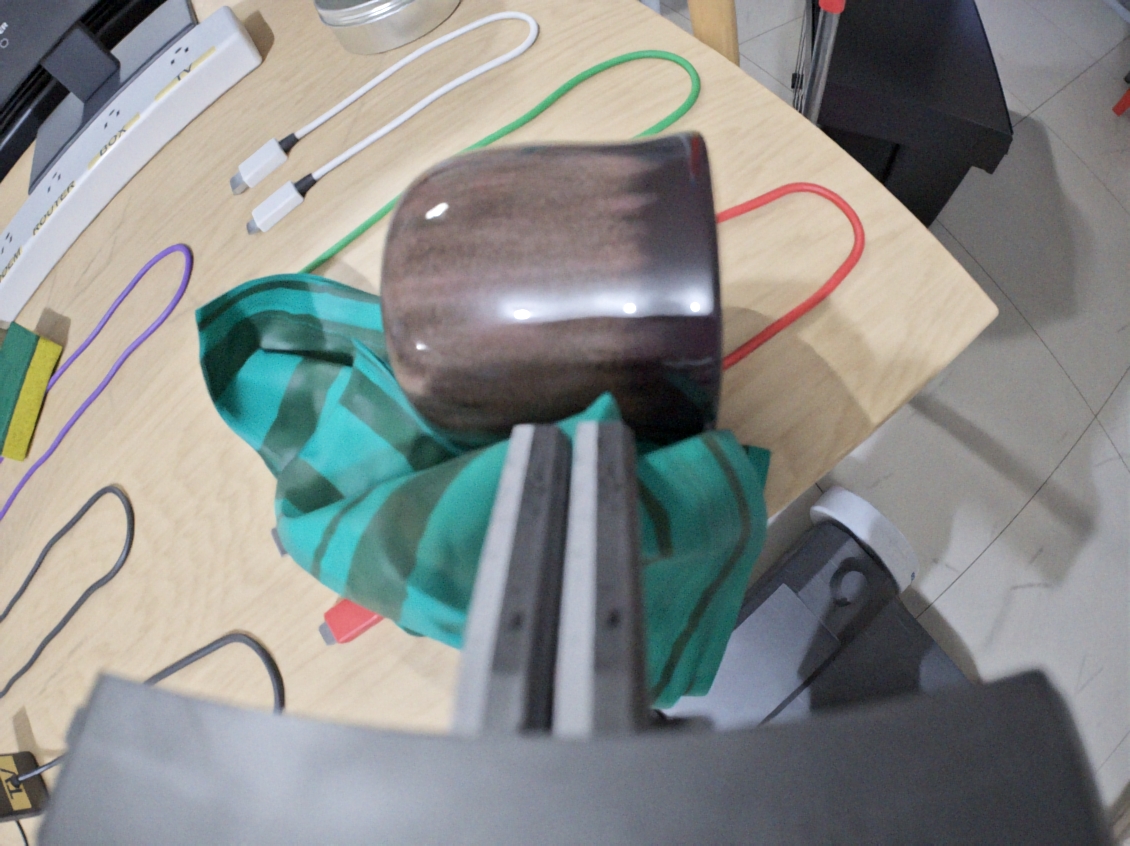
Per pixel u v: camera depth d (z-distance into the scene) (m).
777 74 1.175
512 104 0.243
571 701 0.052
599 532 0.073
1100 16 1.091
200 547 0.213
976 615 0.820
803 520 0.926
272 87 0.288
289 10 0.317
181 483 0.223
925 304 0.187
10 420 0.235
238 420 0.194
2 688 0.219
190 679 0.199
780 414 0.187
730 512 0.124
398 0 0.241
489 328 0.122
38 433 0.257
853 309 0.192
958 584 0.842
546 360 0.124
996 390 0.910
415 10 0.253
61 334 0.274
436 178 0.130
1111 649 0.728
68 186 0.268
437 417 0.141
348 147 0.256
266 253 0.247
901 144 0.785
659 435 0.141
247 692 0.193
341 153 0.255
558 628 0.068
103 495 0.230
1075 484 0.831
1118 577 0.761
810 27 0.786
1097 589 0.769
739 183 0.212
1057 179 0.985
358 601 0.153
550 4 0.262
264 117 0.280
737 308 0.199
